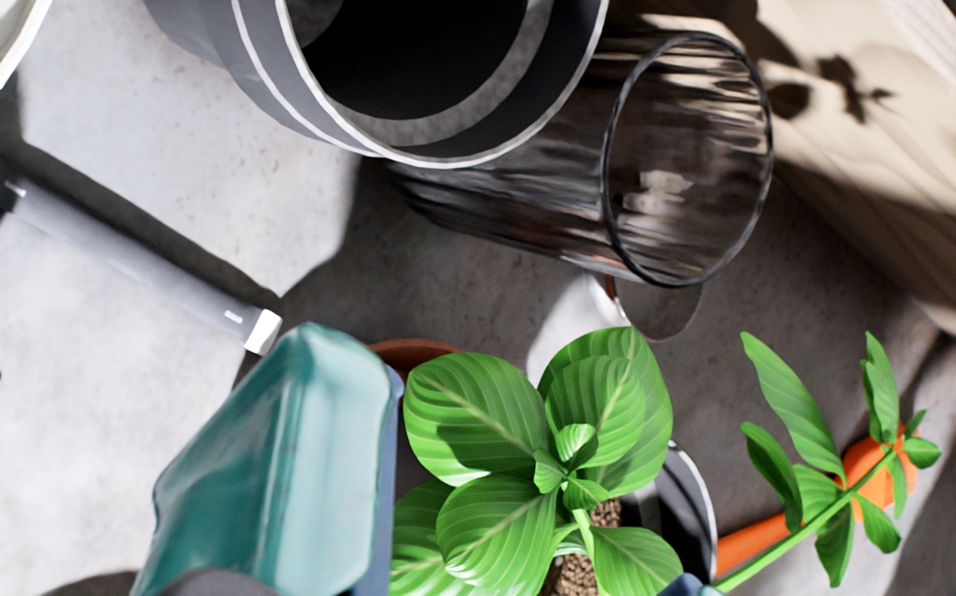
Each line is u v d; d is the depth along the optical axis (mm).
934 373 623
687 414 516
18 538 360
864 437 596
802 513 345
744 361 530
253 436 117
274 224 388
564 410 275
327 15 358
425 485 293
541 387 298
